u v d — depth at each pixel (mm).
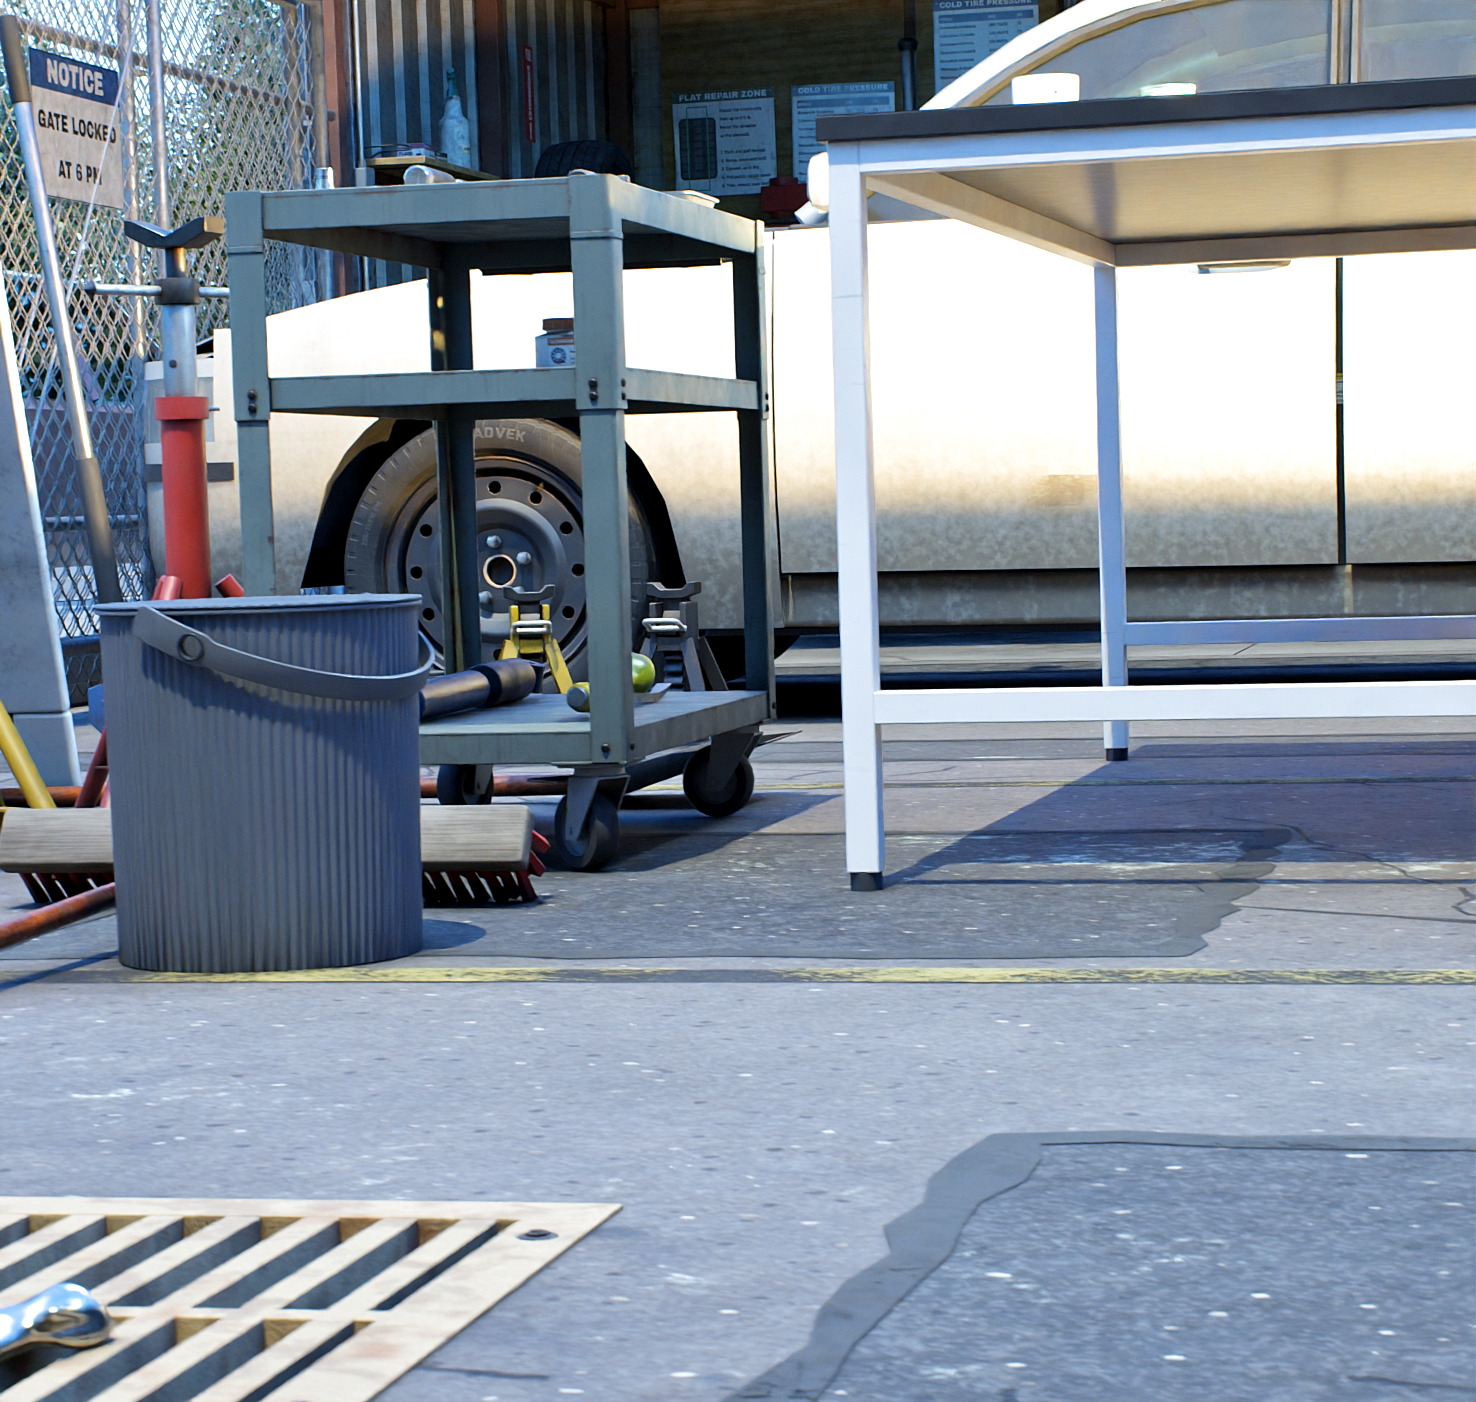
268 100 9148
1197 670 8468
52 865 3991
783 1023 2967
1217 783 5235
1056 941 3454
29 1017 3146
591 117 12467
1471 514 6473
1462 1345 1806
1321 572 6599
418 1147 2443
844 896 3896
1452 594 6549
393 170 10056
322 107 9196
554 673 6392
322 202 4207
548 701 4822
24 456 5406
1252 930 3497
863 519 3915
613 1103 2597
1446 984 3088
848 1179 2282
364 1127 2530
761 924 3662
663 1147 2414
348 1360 1827
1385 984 3098
